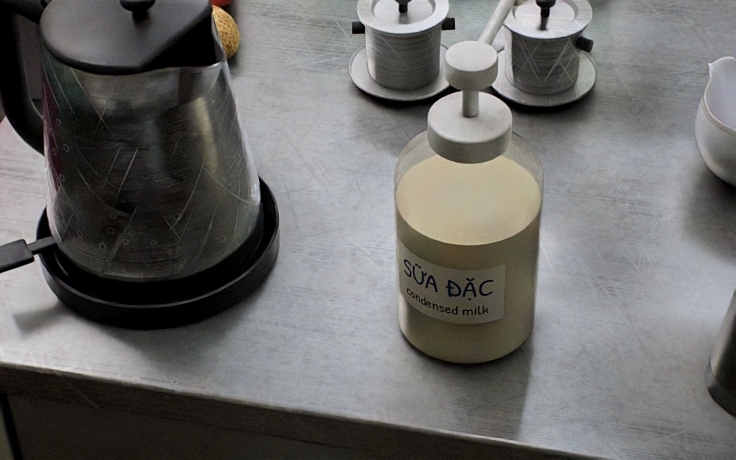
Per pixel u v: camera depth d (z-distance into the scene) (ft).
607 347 3.709
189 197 3.640
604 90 4.431
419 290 3.561
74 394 3.740
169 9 3.549
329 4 4.782
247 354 3.724
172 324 3.788
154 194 3.604
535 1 4.288
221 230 3.742
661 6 4.721
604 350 3.702
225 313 3.826
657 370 3.652
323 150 4.272
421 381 3.646
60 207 3.727
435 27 4.288
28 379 3.743
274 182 4.180
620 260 3.924
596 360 3.679
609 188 4.124
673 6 4.719
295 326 3.787
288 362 3.701
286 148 4.283
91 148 3.550
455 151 3.348
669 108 4.362
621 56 4.545
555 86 4.362
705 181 4.133
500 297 3.535
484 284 3.493
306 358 3.709
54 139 3.623
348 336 3.758
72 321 3.822
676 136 4.272
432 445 3.564
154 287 3.754
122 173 3.568
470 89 3.275
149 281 3.744
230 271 3.830
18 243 3.832
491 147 3.346
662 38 4.602
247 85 4.496
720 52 4.544
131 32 3.484
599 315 3.786
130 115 3.484
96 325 3.810
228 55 4.547
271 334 3.770
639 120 4.328
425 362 3.689
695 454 3.469
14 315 3.843
